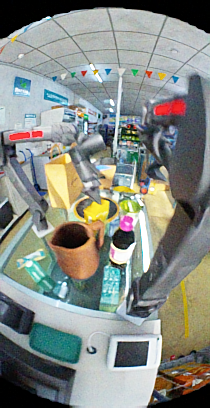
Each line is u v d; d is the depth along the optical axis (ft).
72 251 0.788
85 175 1.134
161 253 0.452
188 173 0.246
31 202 1.287
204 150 0.177
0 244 4.149
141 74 5.171
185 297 3.035
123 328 0.721
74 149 1.015
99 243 1.236
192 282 3.503
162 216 6.970
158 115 0.522
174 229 0.391
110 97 12.709
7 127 4.221
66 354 0.423
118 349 0.435
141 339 0.500
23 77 2.884
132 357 0.365
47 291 0.907
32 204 1.305
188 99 0.179
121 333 0.677
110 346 0.484
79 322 0.744
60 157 2.140
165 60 2.530
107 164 1.130
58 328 0.648
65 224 1.014
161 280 0.440
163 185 9.756
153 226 6.208
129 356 0.376
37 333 0.531
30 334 0.476
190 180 0.238
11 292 0.800
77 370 0.285
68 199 2.013
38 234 1.518
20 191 1.178
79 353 0.444
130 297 0.669
